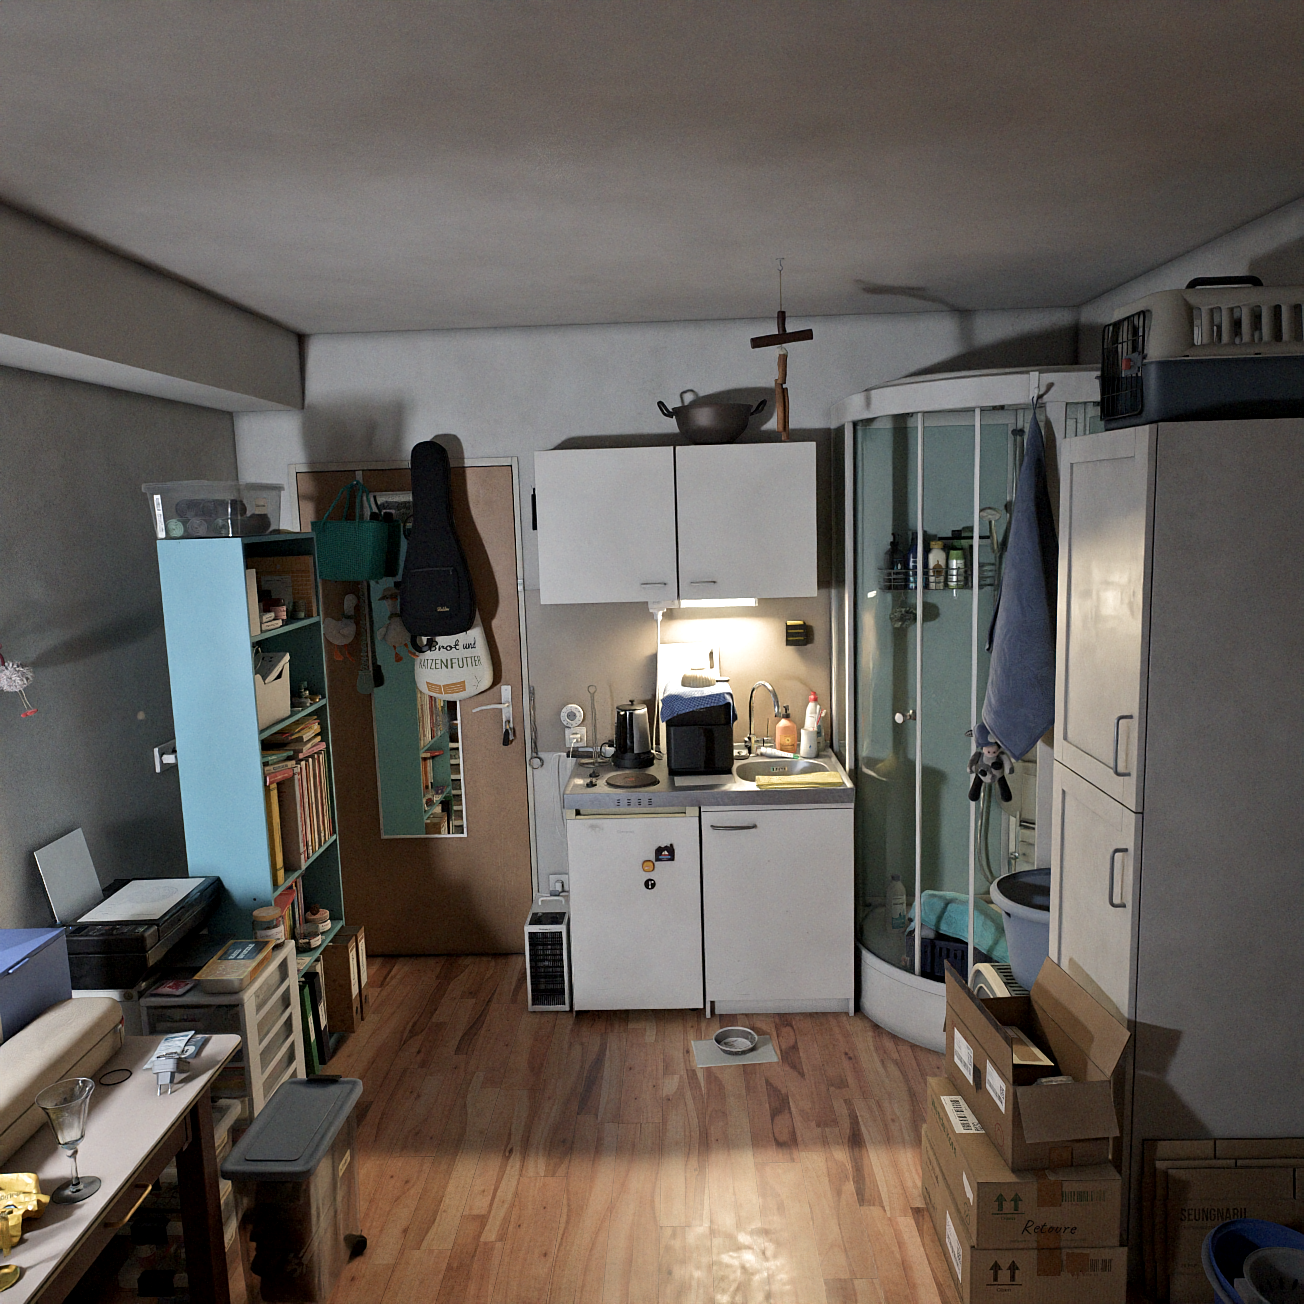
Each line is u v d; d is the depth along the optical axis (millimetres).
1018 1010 2645
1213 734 2226
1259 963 2295
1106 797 2405
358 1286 2473
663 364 3944
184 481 3600
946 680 4039
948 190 2347
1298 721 2217
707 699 3748
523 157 2038
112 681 3110
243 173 2081
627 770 3874
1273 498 2153
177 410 3563
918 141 2017
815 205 2433
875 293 3504
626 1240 2600
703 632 4078
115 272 2672
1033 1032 2626
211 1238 2127
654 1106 3175
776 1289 2423
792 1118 3092
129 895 2871
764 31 1524
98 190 2160
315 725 3460
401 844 4232
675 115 1842
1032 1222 2244
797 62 1635
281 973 2937
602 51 1574
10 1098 1794
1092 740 2498
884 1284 2428
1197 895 2277
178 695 2946
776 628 4069
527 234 2612
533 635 4097
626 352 3941
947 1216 2459
